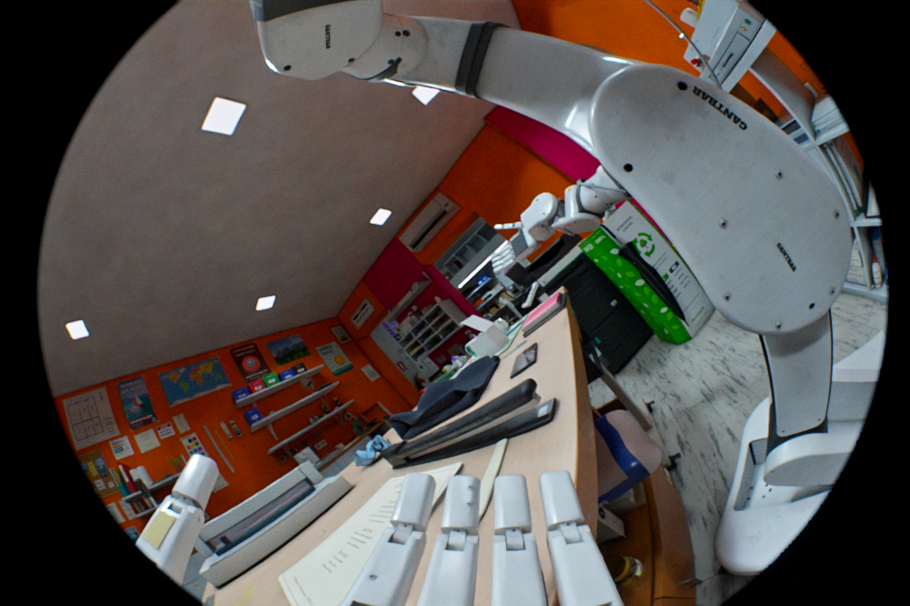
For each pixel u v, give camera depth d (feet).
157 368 4.085
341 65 0.453
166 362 4.538
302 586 0.234
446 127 7.017
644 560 0.473
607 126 0.410
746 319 0.357
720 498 0.926
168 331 4.182
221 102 1.952
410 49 0.554
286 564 0.416
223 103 2.004
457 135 7.734
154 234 2.486
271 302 7.968
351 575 0.317
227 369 6.736
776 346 0.365
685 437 2.237
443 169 9.135
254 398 6.627
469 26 0.477
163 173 1.925
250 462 4.972
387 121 5.381
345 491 1.315
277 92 2.708
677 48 1.586
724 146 0.243
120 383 2.258
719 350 2.922
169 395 4.004
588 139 0.517
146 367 3.612
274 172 4.317
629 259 4.219
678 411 2.804
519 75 0.570
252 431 5.830
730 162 0.252
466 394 1.780
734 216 0.303
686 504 1.257
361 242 9.624
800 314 0.212
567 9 2.356
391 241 11.223
